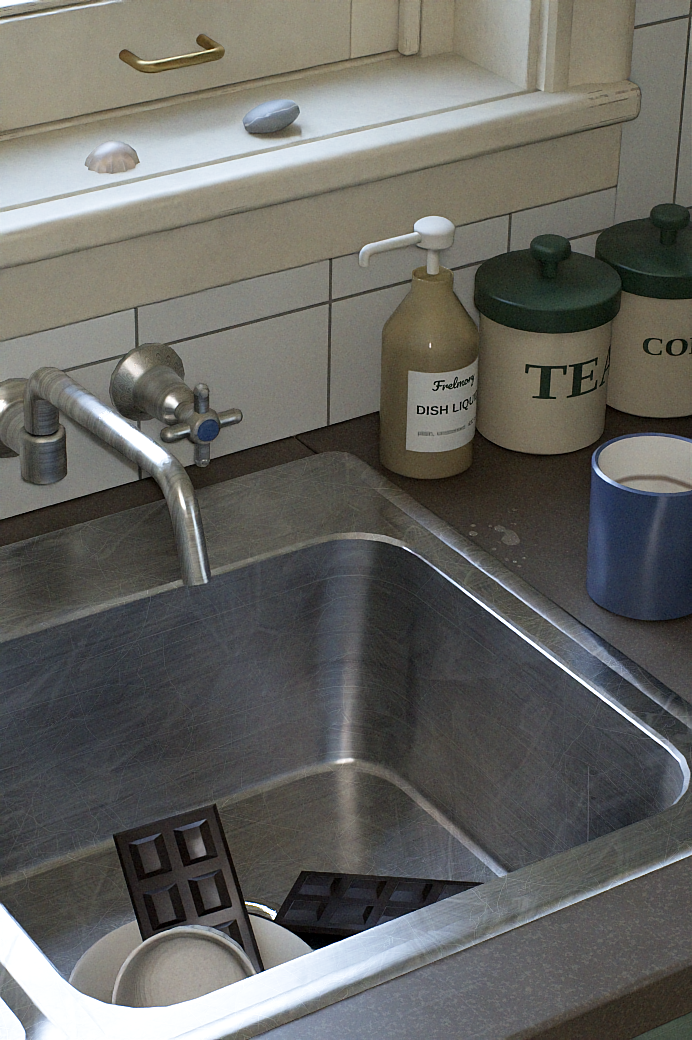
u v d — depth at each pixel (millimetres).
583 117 1825
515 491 1779
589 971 1344
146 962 1499
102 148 1692
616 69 1844
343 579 1734
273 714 1750
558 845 1634
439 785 1738
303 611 1731
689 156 1936
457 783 1719
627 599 1632
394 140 1748
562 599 1659
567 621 1629
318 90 1823
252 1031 1297
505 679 1647
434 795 1746
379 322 1839
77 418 1587
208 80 1809
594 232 1917
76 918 1643
